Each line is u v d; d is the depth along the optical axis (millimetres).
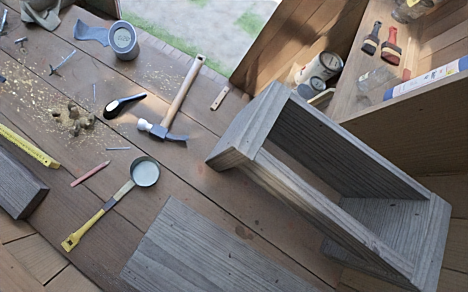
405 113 242
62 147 341
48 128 351
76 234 291
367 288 271
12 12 443
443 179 264
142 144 349
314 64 755
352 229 195
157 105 373
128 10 1660
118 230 305
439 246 190
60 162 333
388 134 282
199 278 269
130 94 379
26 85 378
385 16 479
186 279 268
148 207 318
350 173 270
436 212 202
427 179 284
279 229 314
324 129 242
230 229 312
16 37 418
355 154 237
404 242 207
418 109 228
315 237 312
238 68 1265
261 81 1229
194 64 384
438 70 301
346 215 199
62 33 424
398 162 308
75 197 317
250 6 1760
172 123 363
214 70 1484
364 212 275
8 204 276
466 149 224
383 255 188
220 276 270
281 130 305
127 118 363
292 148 321
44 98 370
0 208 286
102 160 337
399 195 236
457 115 205
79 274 281
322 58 733
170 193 326
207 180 335
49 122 354
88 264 288
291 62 981
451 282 200
